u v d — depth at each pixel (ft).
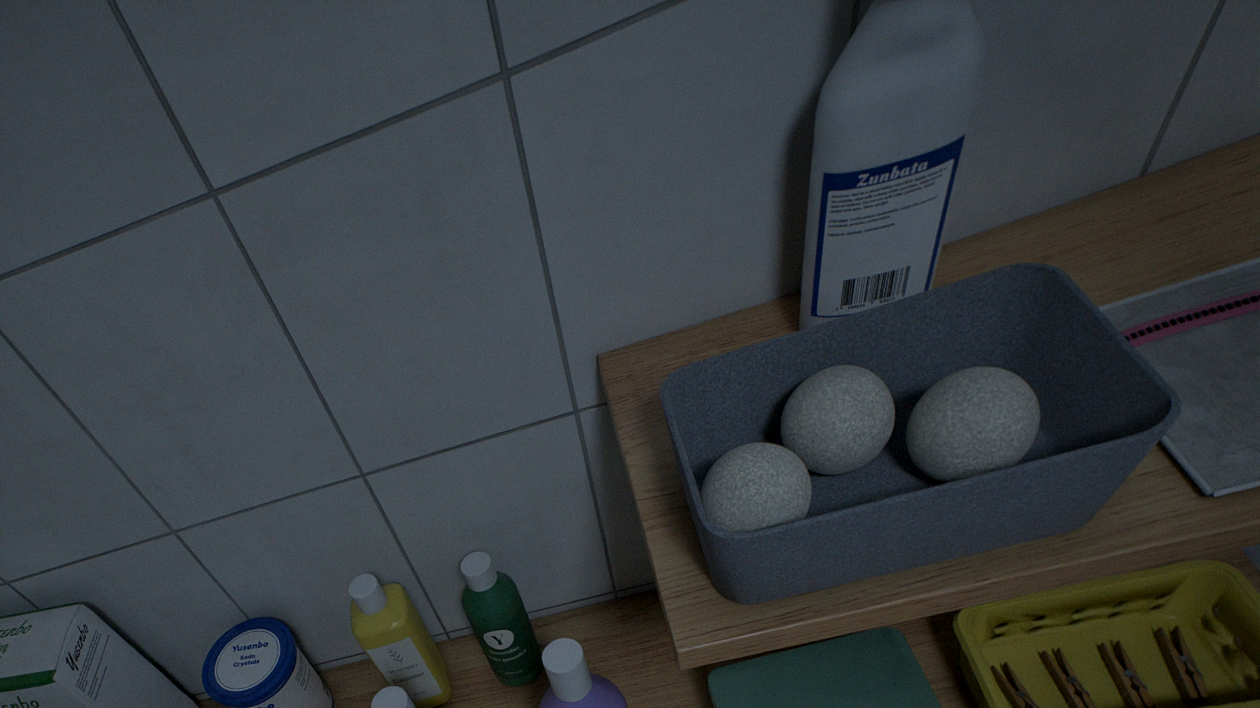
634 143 1.646
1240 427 1.403
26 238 1.728
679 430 1.665
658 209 1.758
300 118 1.571
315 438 2.219
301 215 1.721
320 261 1.806
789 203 1.767
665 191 1.728
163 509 2.402
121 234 1.731
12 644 2.584
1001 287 1.479
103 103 1.534
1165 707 2.134
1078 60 1.597
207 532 2.494
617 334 2.008
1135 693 2.137
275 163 1.634
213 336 1.943
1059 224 1.782
